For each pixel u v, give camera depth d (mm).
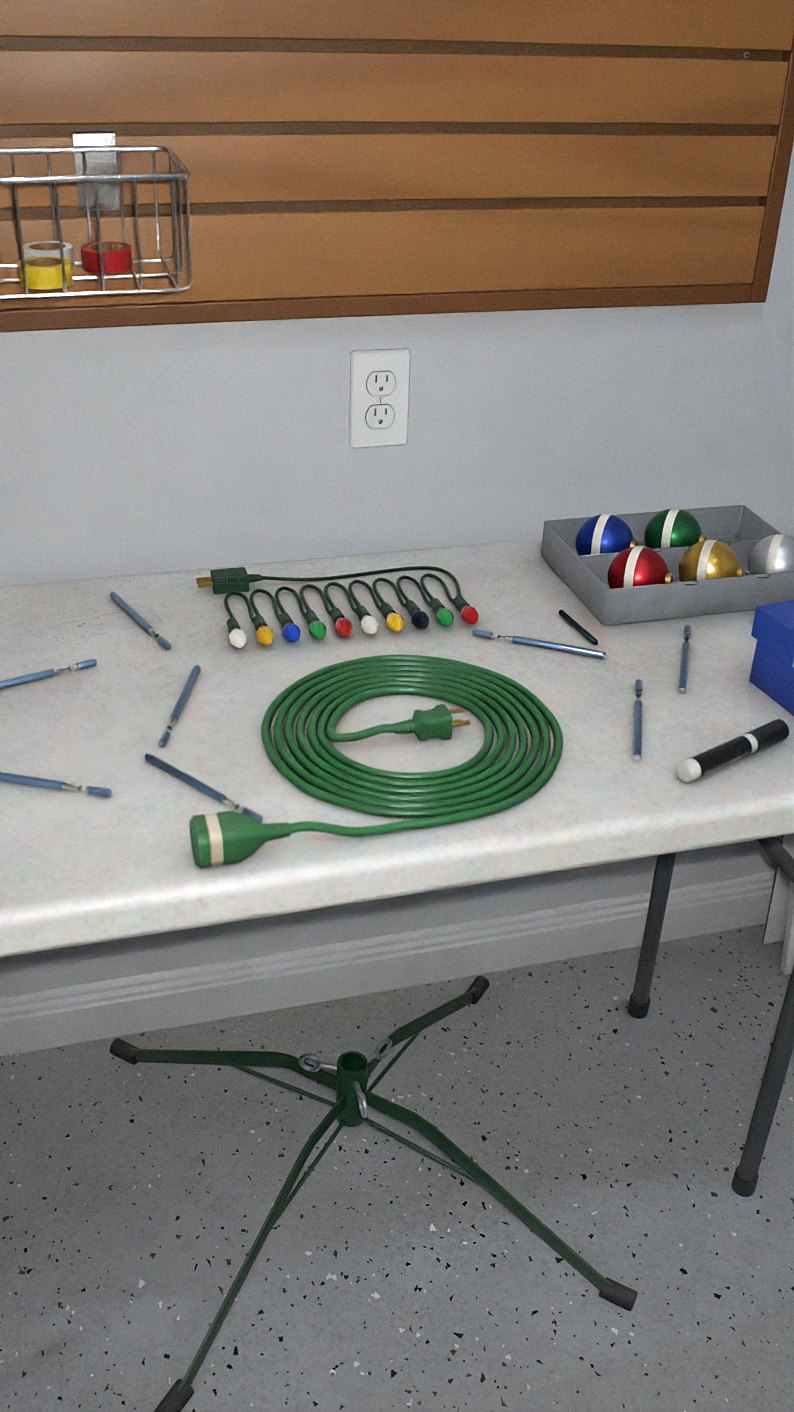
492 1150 1680
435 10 1240
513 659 1309
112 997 1793
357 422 1456
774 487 1665
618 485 1600
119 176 1087
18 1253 1523
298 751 1135
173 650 1302
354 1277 1513
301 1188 1619
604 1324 1469
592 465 1575
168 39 1203
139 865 1004
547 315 1457
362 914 1856
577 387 1514
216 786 1099
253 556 1514
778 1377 1418
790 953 1967
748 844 2002
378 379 1435
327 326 1395
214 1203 1595
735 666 1312
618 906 1983
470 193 1343
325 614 1381
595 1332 1460
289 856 1020
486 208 1371
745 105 1372
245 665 1280
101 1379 1392
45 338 1320
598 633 1364
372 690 1230
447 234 1359
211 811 1068
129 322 1313
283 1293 1491
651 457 1592
